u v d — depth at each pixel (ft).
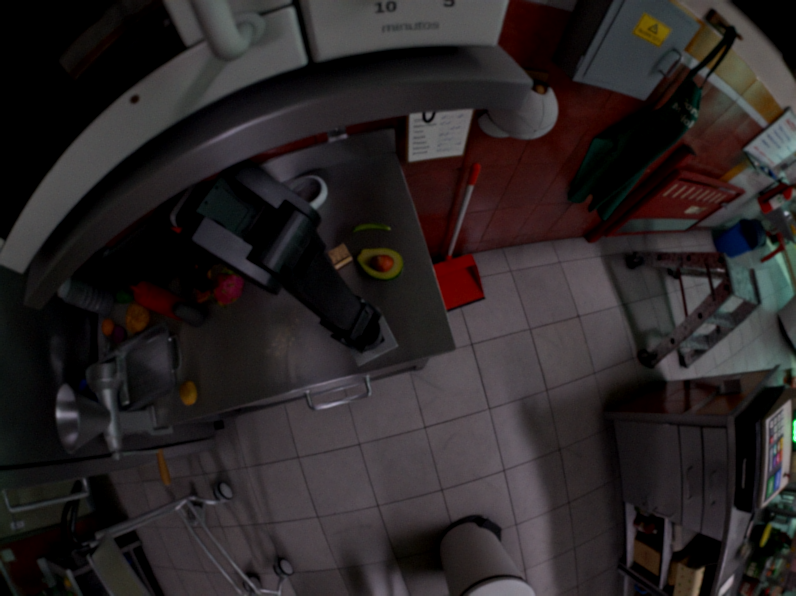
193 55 0.213
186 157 0.391
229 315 2.081
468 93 0.467
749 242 4.339
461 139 2.161
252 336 2.073
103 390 1.395
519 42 1.244
